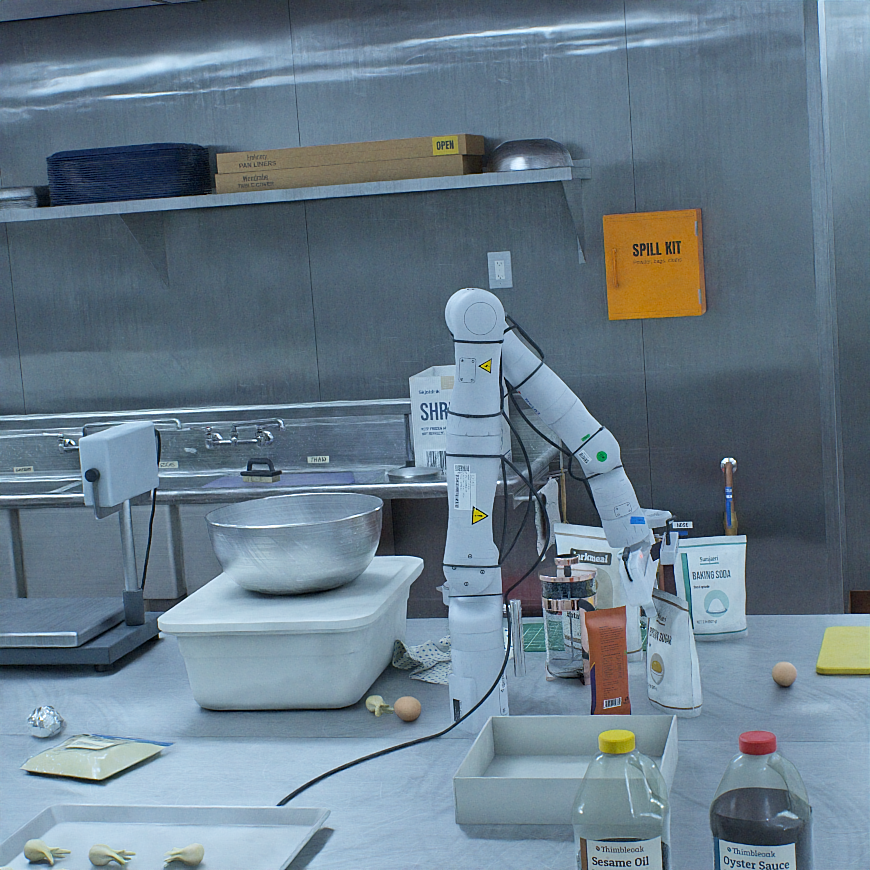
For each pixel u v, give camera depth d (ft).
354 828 8.271
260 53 20.749
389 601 10.495
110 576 19.596
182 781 9.156
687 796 8.379
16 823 8.687
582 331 20.273
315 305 21.040
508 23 19.966
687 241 19.222
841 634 10.987
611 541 9.742
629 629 10.806
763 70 19.340
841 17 21.863
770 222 19.559
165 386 21.682
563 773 8.803
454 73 20.205
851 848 7.581
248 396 21.427
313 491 18.737
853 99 21.969
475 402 9.348
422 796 8.652
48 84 21.480
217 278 21.300
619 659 9.580
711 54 19.454
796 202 19.458
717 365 19.941
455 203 20.426
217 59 20.892
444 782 8.839
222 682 10.312
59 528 19.667
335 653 10.118
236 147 20.997
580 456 9.541
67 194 20.229
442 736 9.609
